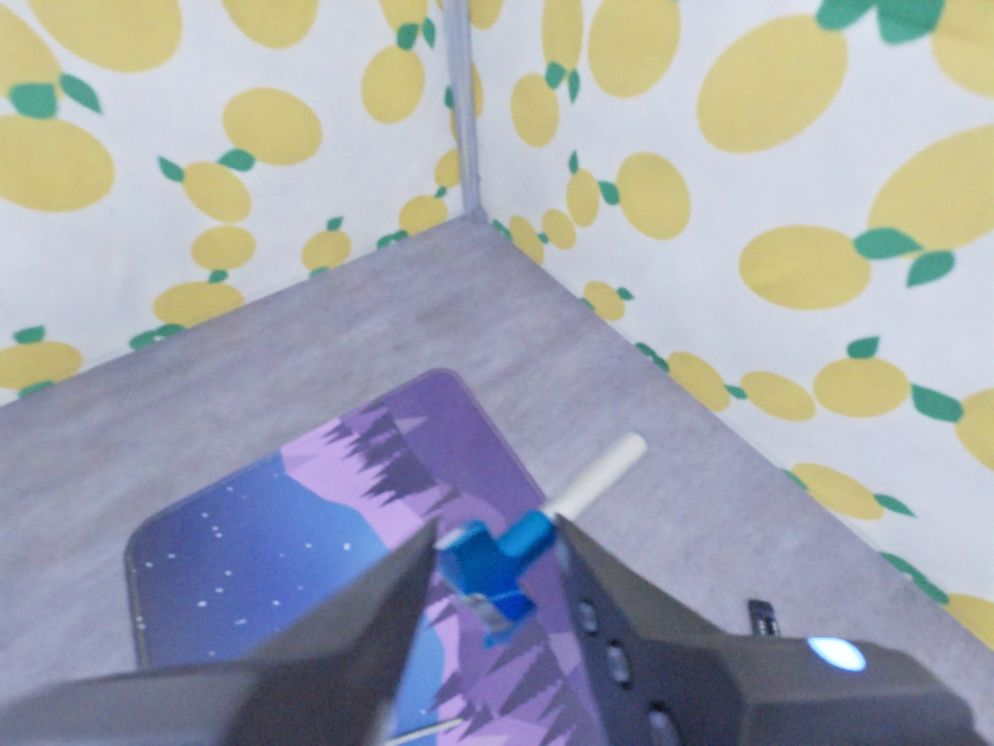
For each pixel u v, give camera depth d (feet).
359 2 1.029
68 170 0.896
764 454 1.172
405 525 1.000
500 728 0.787
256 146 1.100
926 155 0.577
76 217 0.959
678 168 0.901
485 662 0.847
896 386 0.779
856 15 0.558
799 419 1.005
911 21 0.522
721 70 0.728
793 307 0.860
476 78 1.306
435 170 1.542
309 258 1.449
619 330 1.422
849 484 0.989
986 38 0.483
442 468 1.093
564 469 1.115
